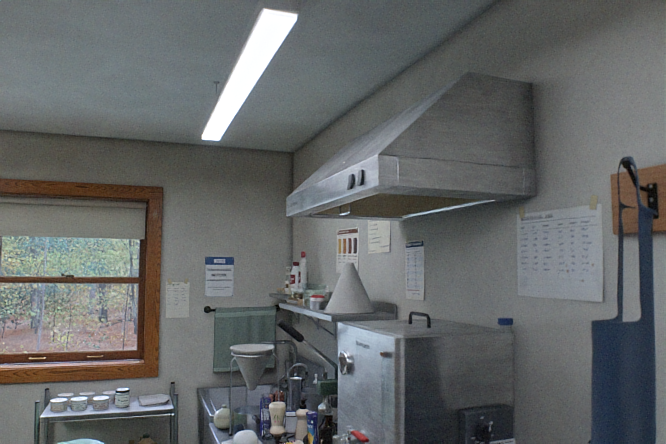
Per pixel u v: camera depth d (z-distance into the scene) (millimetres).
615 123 1084
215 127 2045
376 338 1272
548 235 1260
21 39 1697
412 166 1183
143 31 1660
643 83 1020
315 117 2634
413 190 1220
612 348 875
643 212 920
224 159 3274
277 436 2170
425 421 1178
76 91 2225
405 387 1167
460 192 1253
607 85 1105
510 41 1414
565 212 1211
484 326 1409
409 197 1375
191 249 3160
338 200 1412
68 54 1831
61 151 2943
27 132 2886
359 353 1365
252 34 1250
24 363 2874
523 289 1338
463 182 1228
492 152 1265
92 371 2893
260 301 3284
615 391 865
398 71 2008
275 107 2471
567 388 1183
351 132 2490
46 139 2919
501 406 1232
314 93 2270
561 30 1235
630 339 884
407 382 1169
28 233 2918
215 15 1559
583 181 1163
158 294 3054
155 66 1957
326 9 1524
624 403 865
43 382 2816
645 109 1015
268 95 2298
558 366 1213
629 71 1052
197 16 1564
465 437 1175
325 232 2789
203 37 1710
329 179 1444
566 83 1218
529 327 1312
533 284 1303
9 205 2895
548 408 1236
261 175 3350
